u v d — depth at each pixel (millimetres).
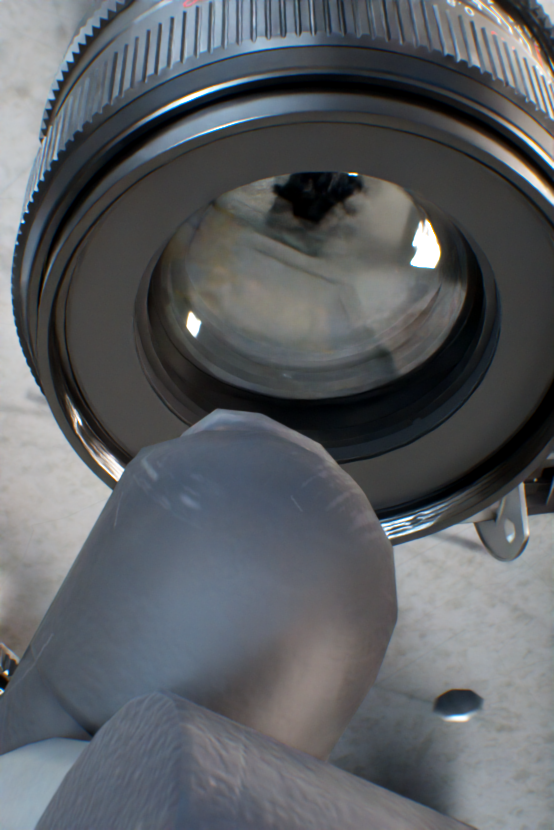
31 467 251
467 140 149
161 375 178
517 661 285
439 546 265
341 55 150
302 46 151
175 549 69
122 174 151
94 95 161
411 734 299
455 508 183
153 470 73
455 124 150
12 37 201
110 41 171
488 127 154
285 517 70
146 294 170
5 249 223
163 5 168
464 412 178
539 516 260
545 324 169
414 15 156
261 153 155
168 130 151
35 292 166
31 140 211
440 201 159
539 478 243
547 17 184
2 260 224
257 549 69
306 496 71
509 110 154
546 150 156
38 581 269
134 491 73
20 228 165
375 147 154
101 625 70
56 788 58
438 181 157
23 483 254
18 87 206
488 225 161
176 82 152
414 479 184
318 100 148
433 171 156
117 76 158
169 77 153
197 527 69
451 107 152
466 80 153
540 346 171
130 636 70
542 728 299
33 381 239
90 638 71
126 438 179
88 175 157
